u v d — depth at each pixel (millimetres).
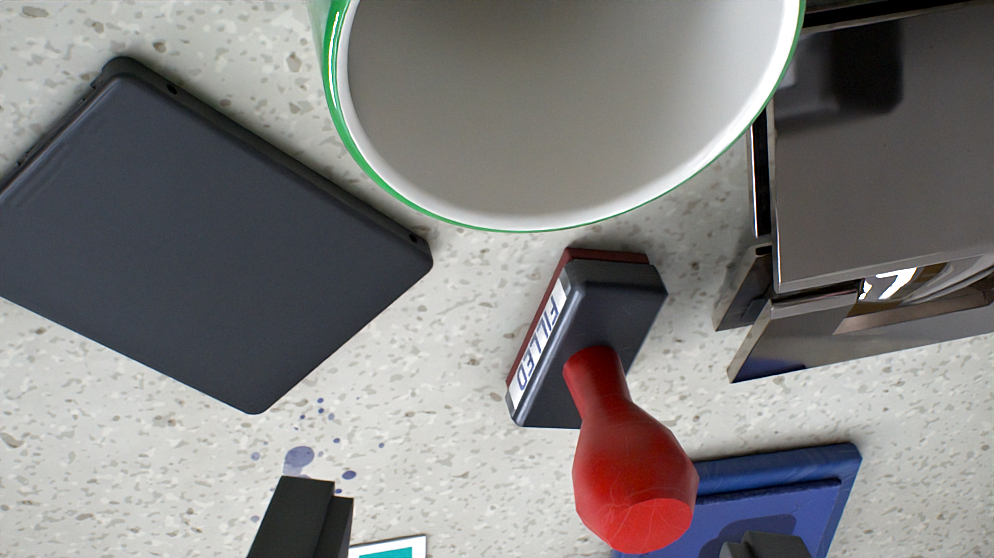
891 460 536
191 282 399
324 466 471
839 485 518
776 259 396
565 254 430
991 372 515
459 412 468
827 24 378
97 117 359
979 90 389
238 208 386
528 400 445
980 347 504
